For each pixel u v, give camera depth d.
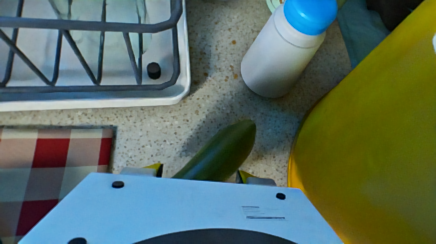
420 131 0.103
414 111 0.108
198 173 0.193
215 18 0.294
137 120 0.231
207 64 0.270
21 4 0.222
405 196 0.108
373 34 0.352
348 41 0.335
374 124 0.133
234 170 0.206
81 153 0.208
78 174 0.202
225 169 0.200
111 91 0.231
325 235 0.126
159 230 0.110
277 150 0.256
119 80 0.236
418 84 0.109
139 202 0.128
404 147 0.110
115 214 0.115
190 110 0.248
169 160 0.226
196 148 0.236
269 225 0.127
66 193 0.196
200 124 0.245
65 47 0.234
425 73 0.107
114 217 0.113
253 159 0.247
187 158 0.231
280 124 0.267
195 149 0.236
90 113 0.223
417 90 0.109
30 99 0.211
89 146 0.211
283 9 0.197
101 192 0.131
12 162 0.194
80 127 0.217
